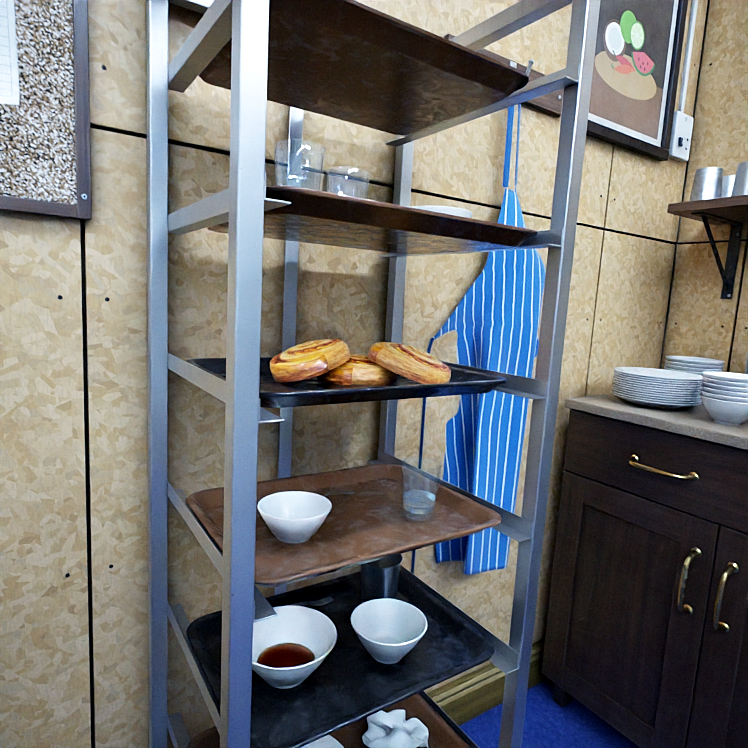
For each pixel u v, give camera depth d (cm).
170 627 90.6
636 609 122.3
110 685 86.4
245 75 44.3
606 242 141.4
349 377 74.3
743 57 144.2
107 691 86.3
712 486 107.1
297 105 79.9
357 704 69.6
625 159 140.7
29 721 80.5
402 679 74.7
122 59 74.5
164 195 76.7
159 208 76.6
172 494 80.6
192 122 80.8
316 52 62.2
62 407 76.8
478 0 106.8
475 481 113.9
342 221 56.1
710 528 107.7
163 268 78.1
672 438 113.5
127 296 79.3
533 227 125.2
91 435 79.4
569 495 135.5
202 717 96.4
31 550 77.3
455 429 120.2
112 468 81.7
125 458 82.6
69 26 69.6
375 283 103.2
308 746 85.7
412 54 61.7
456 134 108.7
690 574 111.2
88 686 84.5
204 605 93.4
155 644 85.7
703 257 154.2
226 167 84.5
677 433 111.4
